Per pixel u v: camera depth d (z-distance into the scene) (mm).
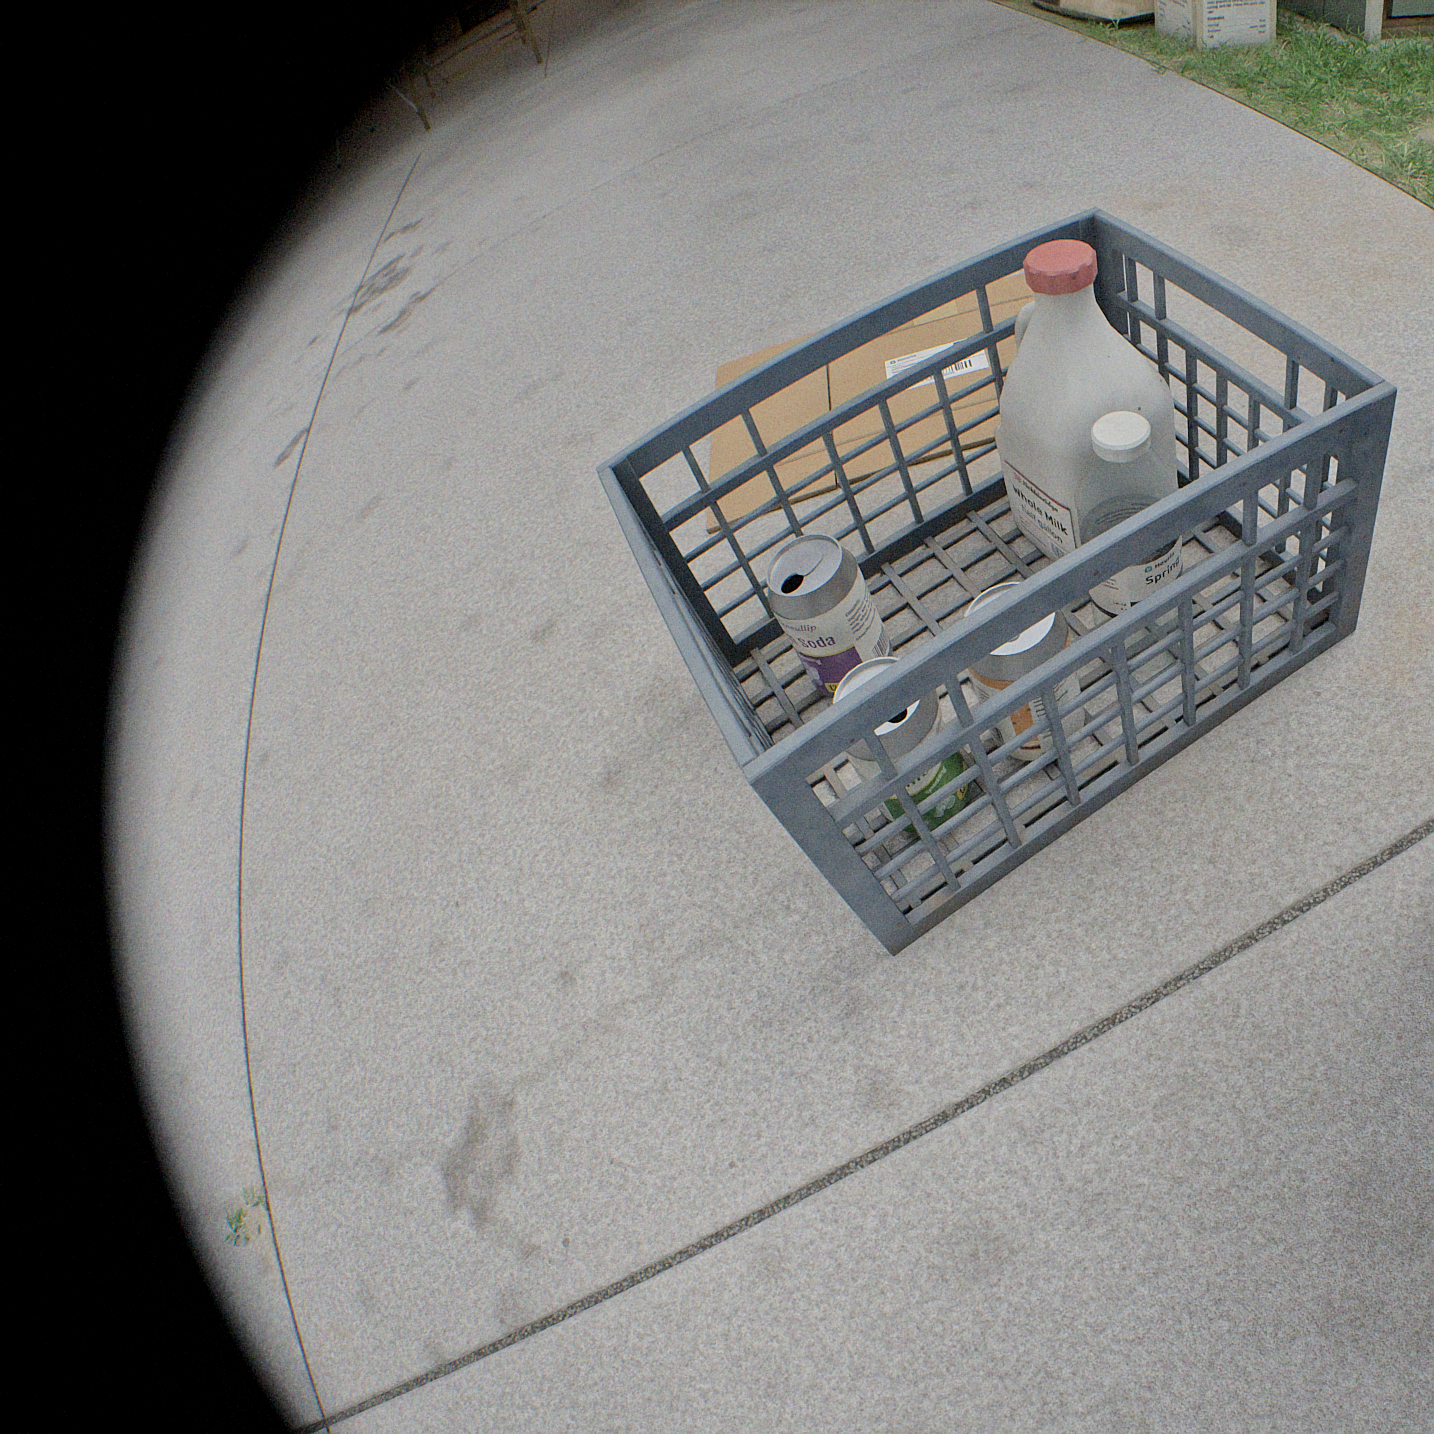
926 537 761
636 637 734
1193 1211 531
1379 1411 472
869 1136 551
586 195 1255
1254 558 550
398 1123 535
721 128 1323
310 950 598
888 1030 582
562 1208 518
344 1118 532
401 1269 482
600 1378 466
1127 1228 527
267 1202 491
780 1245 517
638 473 530
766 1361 482
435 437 924
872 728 435
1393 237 990
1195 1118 556
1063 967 601
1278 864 630
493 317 1064
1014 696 496
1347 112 1218
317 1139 521
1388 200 1038
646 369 928
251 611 814
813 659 639
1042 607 457
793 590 640
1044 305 552
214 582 861
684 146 1301
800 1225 524
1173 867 630
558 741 689
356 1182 509
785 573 595
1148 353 691
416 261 1276
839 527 779
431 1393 440
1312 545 584
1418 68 1241
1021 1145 550
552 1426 444
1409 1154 543
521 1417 444
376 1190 508
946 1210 531
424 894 625
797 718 682
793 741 409
